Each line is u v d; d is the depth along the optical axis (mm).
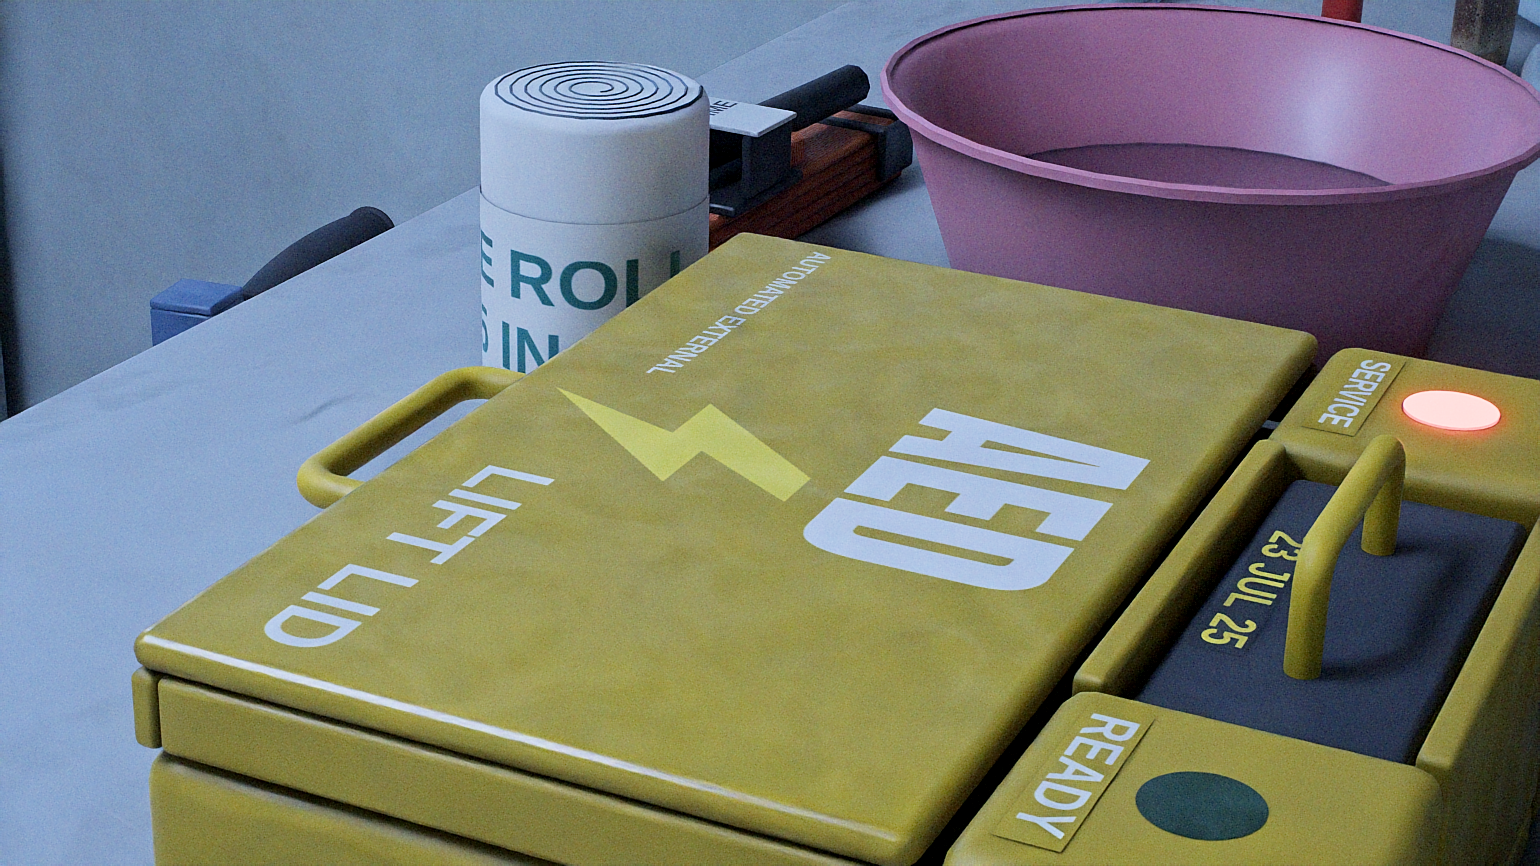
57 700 658
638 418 603
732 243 710
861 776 465
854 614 520
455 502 561
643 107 730
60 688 664
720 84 1154
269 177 2386
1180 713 491
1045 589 532
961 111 931
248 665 497
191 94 2394
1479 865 537
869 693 491
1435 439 607
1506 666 516
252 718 499
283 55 2334
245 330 882
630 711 483
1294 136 962
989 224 839
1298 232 796
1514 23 1184
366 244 960
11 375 2611
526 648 504
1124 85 969
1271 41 964
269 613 514
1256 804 461
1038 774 468
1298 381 665
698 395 616
